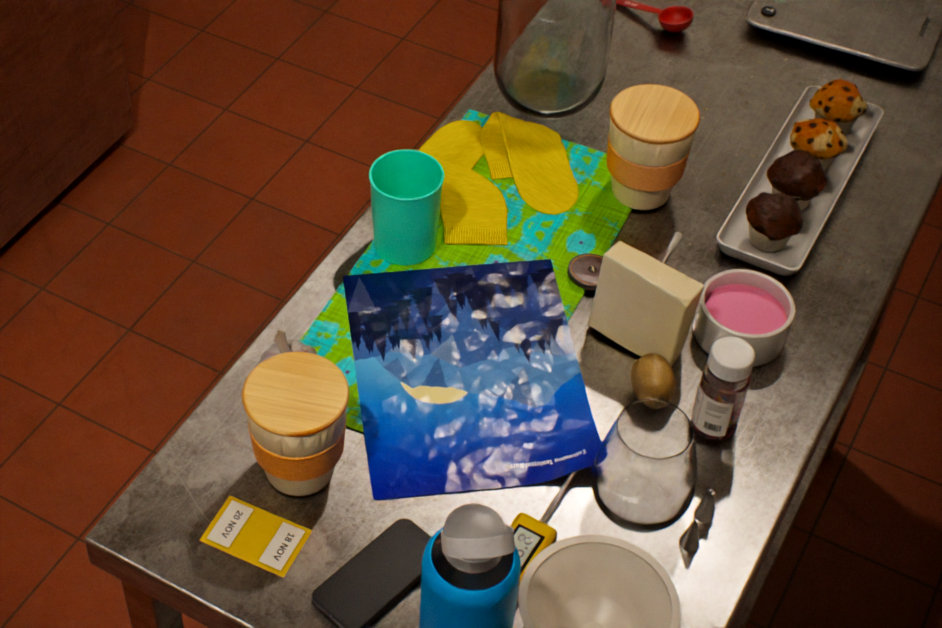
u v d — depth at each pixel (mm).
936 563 2285
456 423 1362
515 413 1370
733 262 1510
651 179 1512
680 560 1261
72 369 2566
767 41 1768
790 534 2323
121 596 2250
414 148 2969
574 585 1219
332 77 3130
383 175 1491
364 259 1512
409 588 1238
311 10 3297
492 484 1315
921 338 2609
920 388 2529
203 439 1354
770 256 1513
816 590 2252
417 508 1299
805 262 1509
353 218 2828
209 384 2542
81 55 2704
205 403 1383
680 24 1755
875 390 2527
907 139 1642
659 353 1399
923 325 2631
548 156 1613
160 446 2449
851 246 1525
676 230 1543
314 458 1251
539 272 1497
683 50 1756
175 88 3106
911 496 2373
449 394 1386
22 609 2234
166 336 2619
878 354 2583
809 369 1409
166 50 3197
